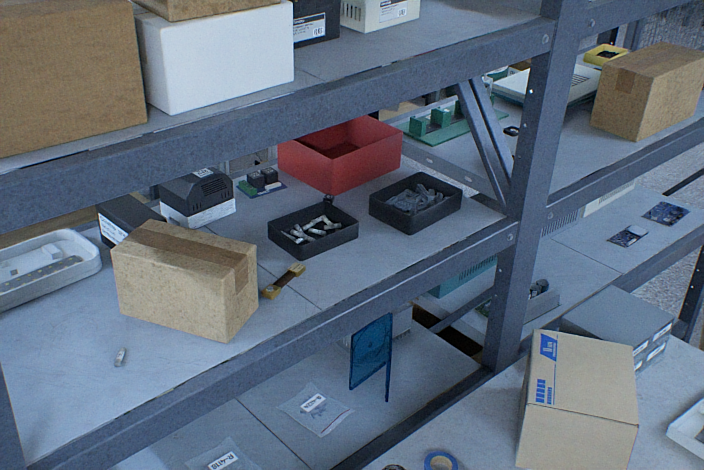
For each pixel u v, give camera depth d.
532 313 2.171
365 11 1.396
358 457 1.752
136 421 1.216
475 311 2.214
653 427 1.618
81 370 1.306
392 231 1.707
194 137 1.056
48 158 0.965
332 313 1.457
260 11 1.116
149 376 1.297
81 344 1.360
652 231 2.617
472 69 1.410
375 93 1.262
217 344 1.369
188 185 1.642
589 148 2.093
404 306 2.065
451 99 2.361
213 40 1.080
